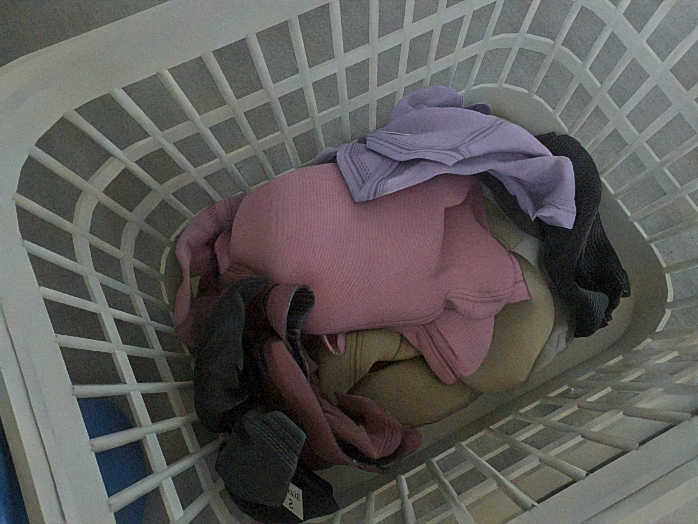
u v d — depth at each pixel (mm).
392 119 453
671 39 605
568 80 591
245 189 496
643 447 269
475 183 484
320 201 395
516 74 595
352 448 390
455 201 432
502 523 452
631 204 544
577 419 480
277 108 422
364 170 401
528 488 460
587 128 572
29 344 274
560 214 376
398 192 408
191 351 463
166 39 331
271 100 414
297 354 383
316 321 407
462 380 427
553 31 612
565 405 393
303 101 587
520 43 487
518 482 461
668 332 437
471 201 450
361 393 436
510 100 549
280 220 403
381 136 413
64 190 556
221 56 607
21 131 322
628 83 589
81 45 313
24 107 318
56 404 269
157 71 344
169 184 441
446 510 312
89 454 270
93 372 498
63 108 333
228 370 368
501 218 470
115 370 498
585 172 448
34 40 615
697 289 516
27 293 291
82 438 272
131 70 336
